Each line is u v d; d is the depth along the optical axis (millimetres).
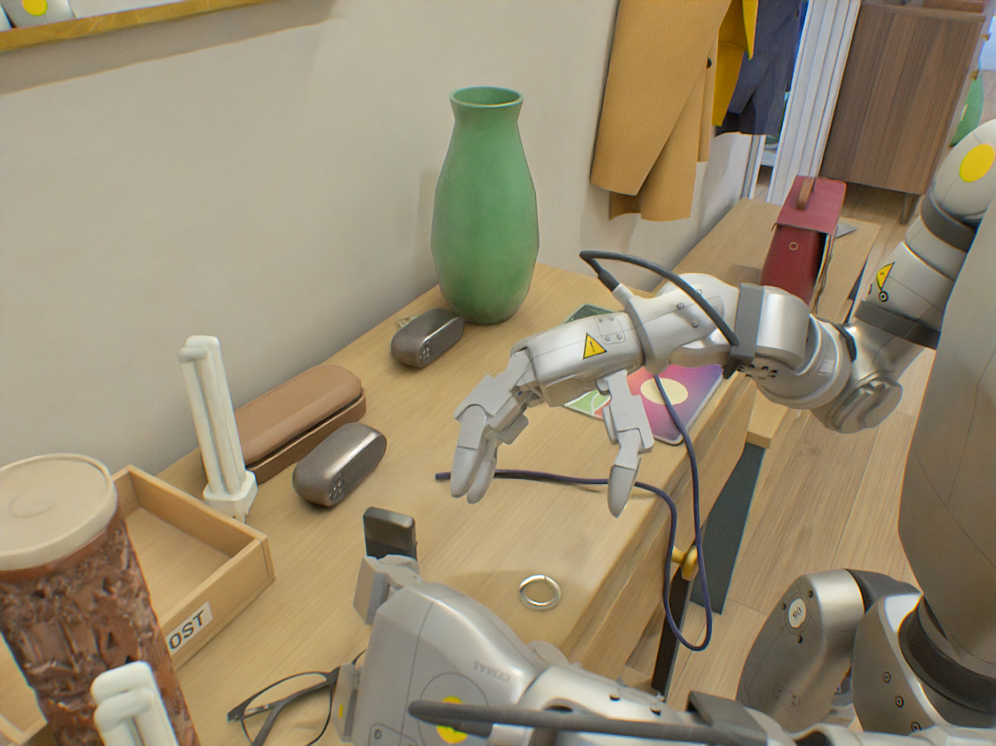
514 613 559
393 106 831
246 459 647
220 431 568
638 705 300
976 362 465
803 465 1976
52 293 566
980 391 460
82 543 321
